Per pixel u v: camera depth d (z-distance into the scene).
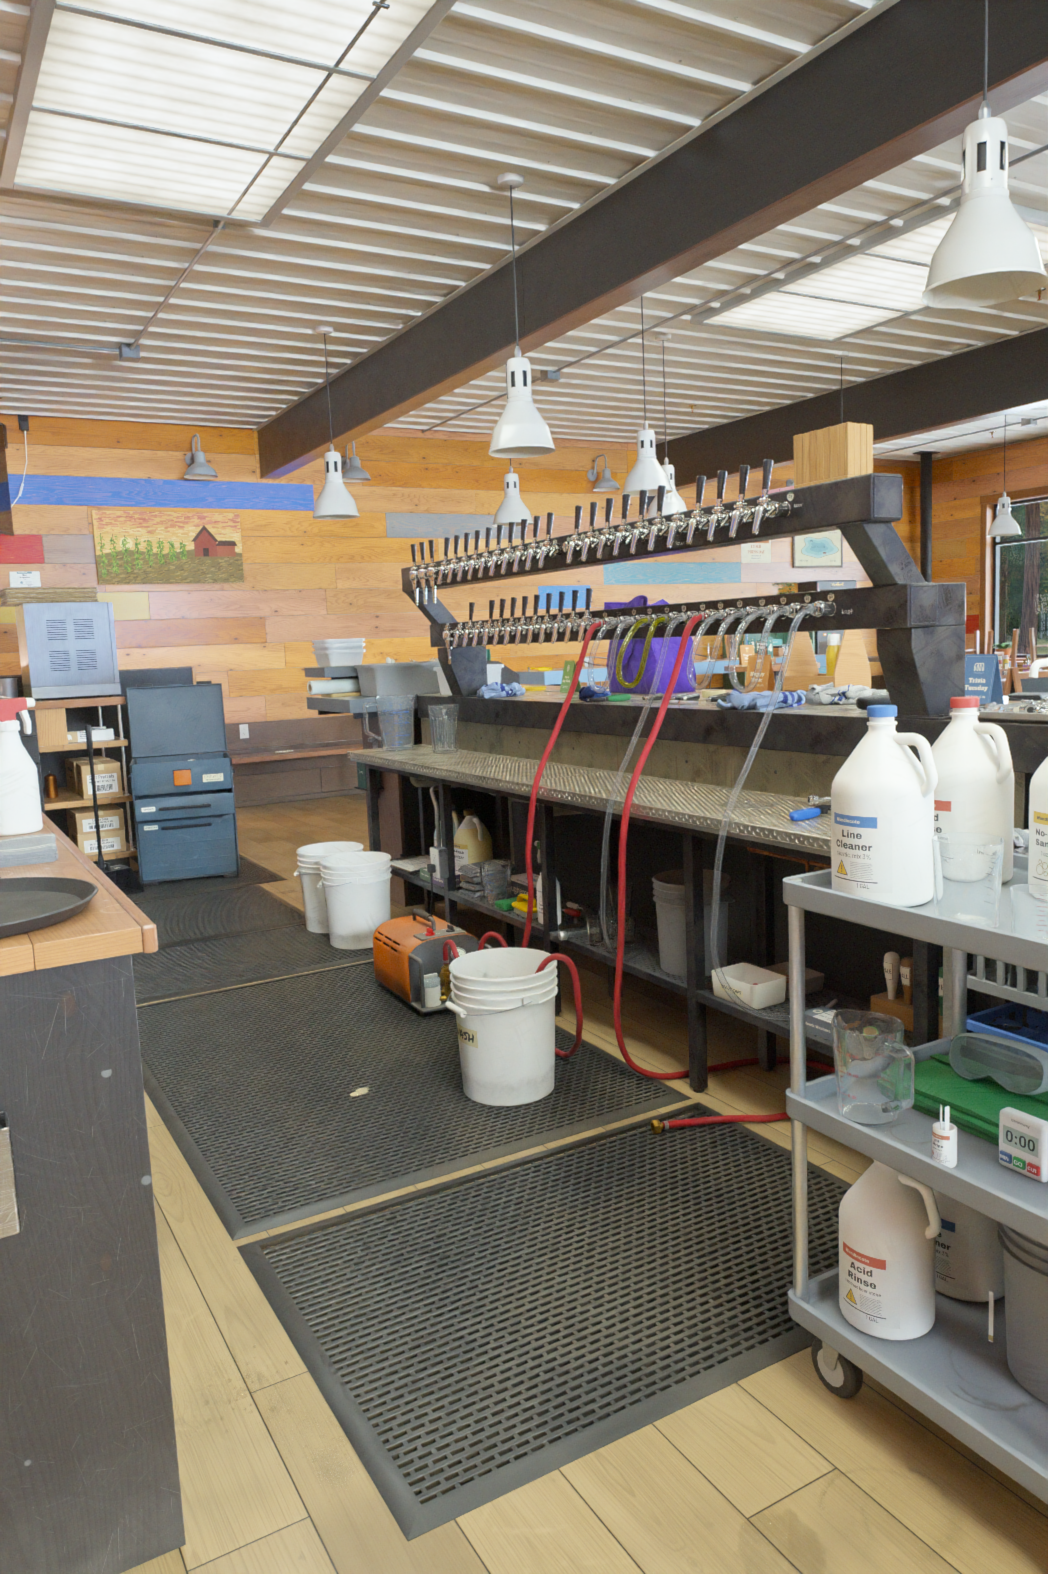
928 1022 2.298
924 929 1.494
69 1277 1.452
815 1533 1.539
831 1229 2.296
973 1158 1.591
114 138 3.793
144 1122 1.483
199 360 6.749
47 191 4.174
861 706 2.931
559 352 7.297
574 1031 3.556
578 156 4.176
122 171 4.051
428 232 4.862
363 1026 3.664
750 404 9.236
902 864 1.621
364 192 4.418
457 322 5.744
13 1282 1.417
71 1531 1.483
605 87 3.662
